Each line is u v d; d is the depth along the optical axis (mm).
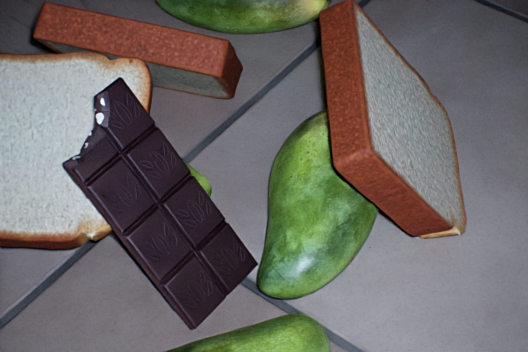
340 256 562
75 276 600
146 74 583
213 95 692
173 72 615
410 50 737
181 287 565
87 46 592
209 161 664
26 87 593
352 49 560
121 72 586
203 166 661
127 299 587
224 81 604
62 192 568
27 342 568
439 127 642
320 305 581
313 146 595
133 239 552
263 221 626
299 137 608
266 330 518
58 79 592
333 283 592
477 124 682
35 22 771
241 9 716
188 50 587
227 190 645
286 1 710
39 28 595
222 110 697
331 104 549
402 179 542
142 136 568
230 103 702
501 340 561
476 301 580
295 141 608
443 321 571
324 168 581
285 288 558
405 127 582
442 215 579
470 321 571
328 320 574
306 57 736
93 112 580
